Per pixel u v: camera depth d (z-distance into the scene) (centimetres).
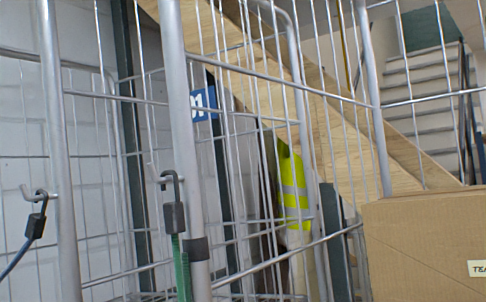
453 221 74.3
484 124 451.3
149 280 167.9
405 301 77.7
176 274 46.8
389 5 237.3
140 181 159.6
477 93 463.2
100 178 172.7
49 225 152.3
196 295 48.7
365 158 127.6
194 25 157.0
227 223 141.4
